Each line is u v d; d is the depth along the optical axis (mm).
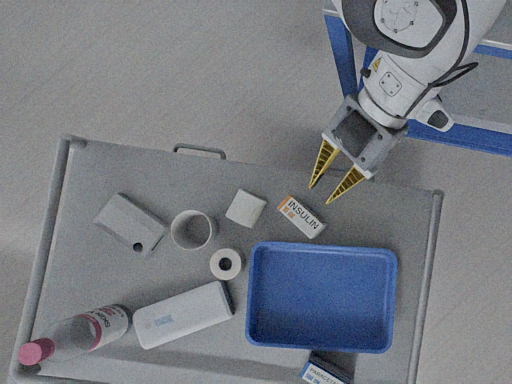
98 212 631
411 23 325
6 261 1493
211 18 1534
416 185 1506
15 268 1492
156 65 1526
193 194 632
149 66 1525
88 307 624
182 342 622
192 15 1534
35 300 593
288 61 1526
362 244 629
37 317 1484
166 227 617
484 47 653
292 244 599
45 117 1516
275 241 599
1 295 1487
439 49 374
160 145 1512
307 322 621
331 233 630
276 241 601
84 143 630
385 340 607
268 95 1521
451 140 1375
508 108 1265
